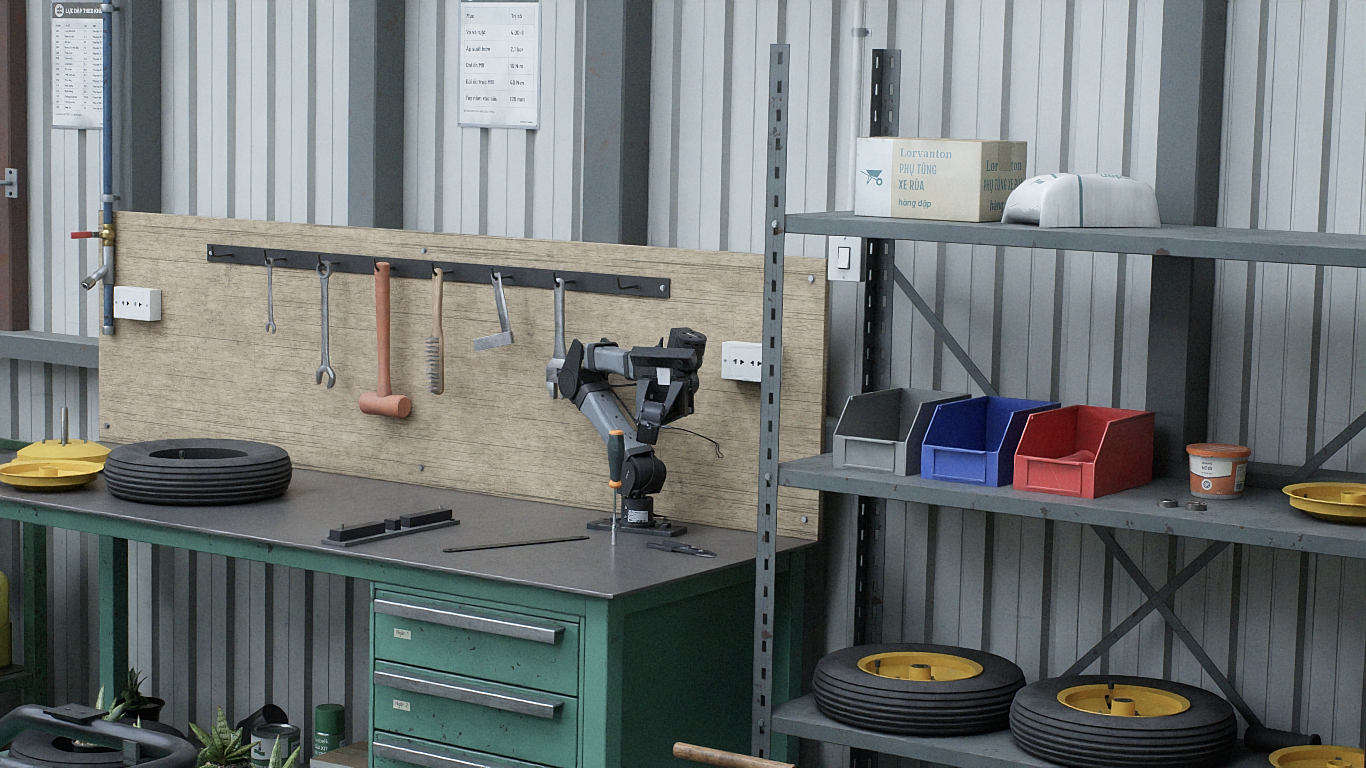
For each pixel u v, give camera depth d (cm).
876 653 468.7
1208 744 421.9
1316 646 448.6
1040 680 448.2
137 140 591.9
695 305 502.3
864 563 486.2
